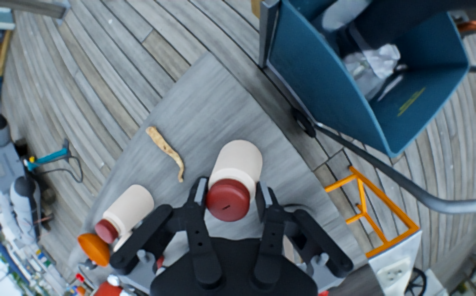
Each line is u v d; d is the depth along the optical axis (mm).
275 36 420
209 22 850
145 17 873
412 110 311
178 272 68
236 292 61
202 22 854
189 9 832
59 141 1358
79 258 512
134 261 71
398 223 1061
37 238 1564
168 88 1016
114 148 1231
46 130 1363
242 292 62
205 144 239
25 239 1430
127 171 279
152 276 69
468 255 1016
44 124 1343
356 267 279
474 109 578
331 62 275
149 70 993
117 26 908
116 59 994
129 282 67
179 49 926
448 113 696
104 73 1041
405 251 384
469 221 869
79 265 555
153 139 234
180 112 230
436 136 781
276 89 928
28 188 1046
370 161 362
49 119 1299
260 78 922
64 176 1520
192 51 922
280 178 238
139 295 414
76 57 1025
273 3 240
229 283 66
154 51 949
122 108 1108
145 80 1019
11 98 1398
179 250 324
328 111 521
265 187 147
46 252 3467
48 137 1388
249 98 211
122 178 286
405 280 330
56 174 1558
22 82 1238
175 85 219
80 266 556
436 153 817
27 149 1617
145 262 75
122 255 70
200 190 137
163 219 100
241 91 209
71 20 909
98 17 890
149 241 85
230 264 76
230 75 206
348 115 383
